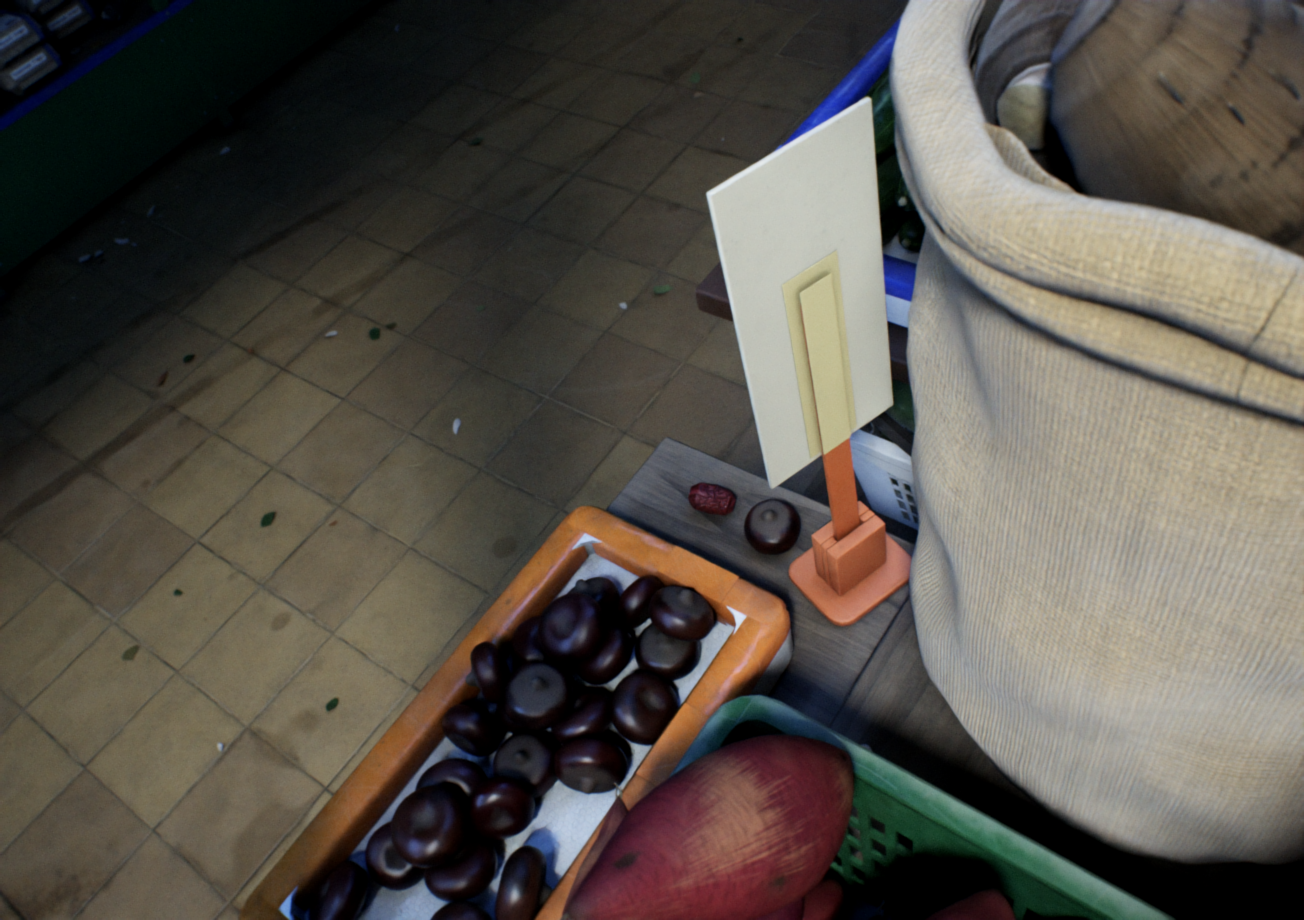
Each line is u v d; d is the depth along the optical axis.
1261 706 0.381
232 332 2.431
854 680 0.648
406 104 2.927
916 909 0.536
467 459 2.048
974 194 0.287
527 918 0.543
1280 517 0.296
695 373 2.081
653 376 2.097
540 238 2.441
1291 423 0.278
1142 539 0.331
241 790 1.688
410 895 0.589
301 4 3.066
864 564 0.672
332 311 2.412
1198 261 0.249
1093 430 0.322
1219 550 0.316
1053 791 0.517
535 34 3.041
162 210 2.814
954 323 0.380
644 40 2.909
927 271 0.414
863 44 2.700
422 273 2.439
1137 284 0.258
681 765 0.508
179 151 2.993
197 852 1.634
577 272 2.340
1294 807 0.426
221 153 2.941
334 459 2.114
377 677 1.774
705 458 0.779
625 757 0.597
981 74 0.353
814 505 0.735
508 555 1.884
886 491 1.117
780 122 2.554
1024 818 0.559
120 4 2.728
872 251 0.530
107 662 1.898
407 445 2.101
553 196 2.534
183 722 1.788
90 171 2.746
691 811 0.394
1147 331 0.272
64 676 1.896
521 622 0.664
